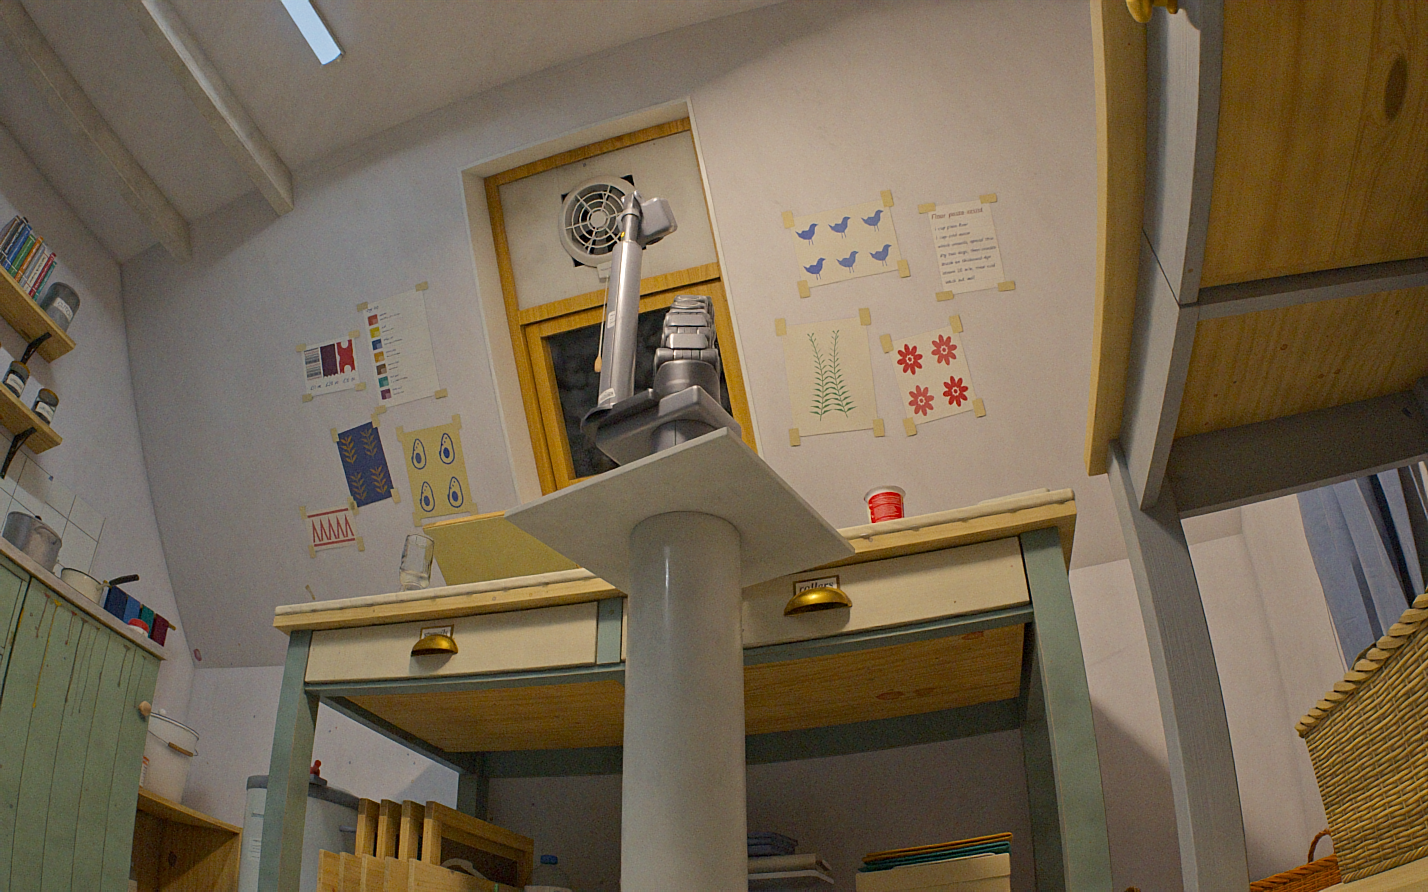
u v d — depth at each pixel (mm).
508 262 2323
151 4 1654
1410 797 418
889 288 1985
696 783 902
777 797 1893
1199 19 394
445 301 2235
